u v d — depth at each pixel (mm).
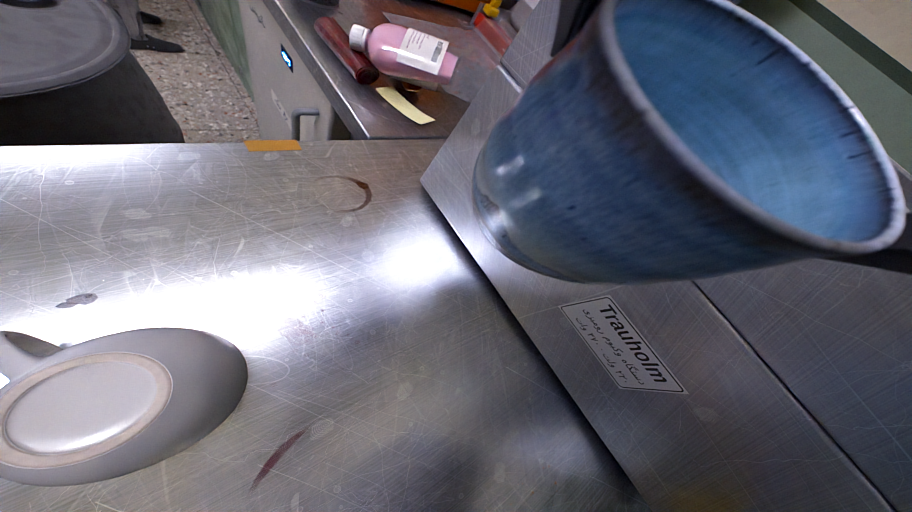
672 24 76
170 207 230
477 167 93
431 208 338
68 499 146
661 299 179
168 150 251
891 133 411
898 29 379
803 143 84
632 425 232
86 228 202
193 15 1496
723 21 76
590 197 58
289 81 576
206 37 1459
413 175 353
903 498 131
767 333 146
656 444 222
